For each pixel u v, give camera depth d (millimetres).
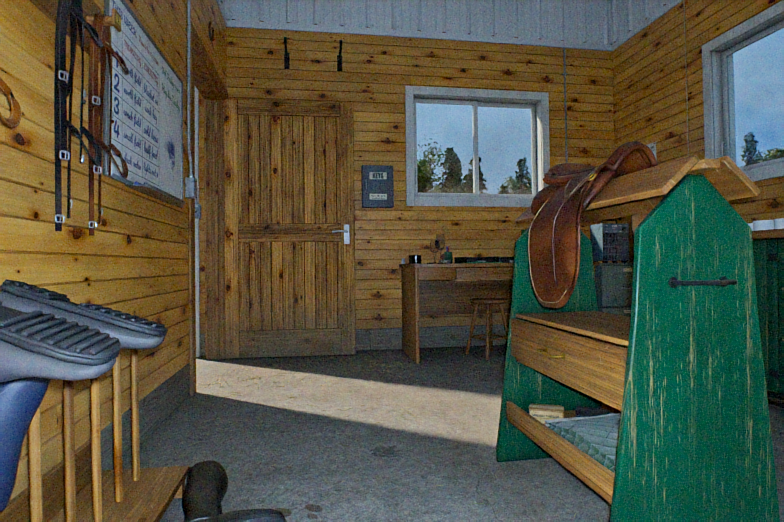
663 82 3969
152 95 2179
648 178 1213
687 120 3693
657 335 1148
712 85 3469
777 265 2375
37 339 641
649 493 1141
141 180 2037
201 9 3187
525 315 1772
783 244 2341
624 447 1132
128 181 1879
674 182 1105
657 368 1147
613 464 1279
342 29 4247
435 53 4383
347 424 2298
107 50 1574
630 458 1134
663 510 1146
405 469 1785
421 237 4345
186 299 2782
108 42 1564
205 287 3941
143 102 2063
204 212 3946
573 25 4593
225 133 3927
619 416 1644
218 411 2519
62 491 1342
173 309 2526
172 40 2531
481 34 4450
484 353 4066
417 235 4339
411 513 1466
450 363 3678
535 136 4627
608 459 1301
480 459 1867
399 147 4322
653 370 1146
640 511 1137
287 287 3981
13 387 825
